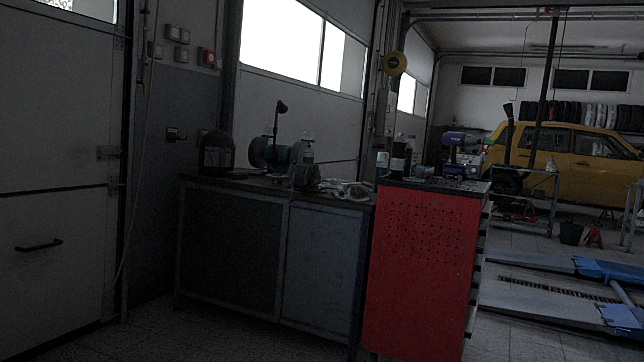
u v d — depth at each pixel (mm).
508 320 3065
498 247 5169
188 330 2495
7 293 1924
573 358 2599
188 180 2611
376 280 2092
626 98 9738
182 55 2726
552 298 3362
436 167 10952
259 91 3564
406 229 2032
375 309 2103
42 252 2047
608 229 7092
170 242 2925
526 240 5693
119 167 2384
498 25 8214
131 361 2137
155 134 2674
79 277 2248
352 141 5790
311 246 2329
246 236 2491
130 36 2320
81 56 2094
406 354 2056
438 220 1954
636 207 5474
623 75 9861
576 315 3039
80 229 2216
